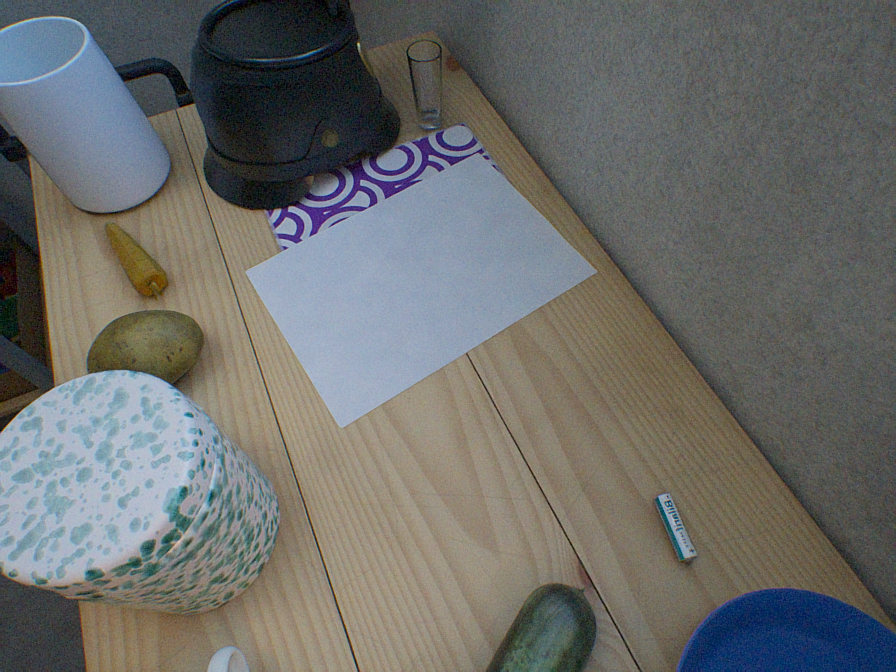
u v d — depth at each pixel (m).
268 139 0.587
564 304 0.565
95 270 0.609
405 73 0.760
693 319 0.510
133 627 0.432
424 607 0.432
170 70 1.104
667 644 0.413
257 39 0.571
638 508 0.463
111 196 0.621
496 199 0.635
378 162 0.672
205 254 0.615
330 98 0.586
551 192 0.642
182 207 0.651
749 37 0.346
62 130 0.550
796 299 0.391
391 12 0.972
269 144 0.592
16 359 1.087
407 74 0.759
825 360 0.388
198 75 0.564
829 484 0.431
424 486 0.478
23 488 0.318
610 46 0.471
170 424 0.335
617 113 0.497
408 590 0.438
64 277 0.606
